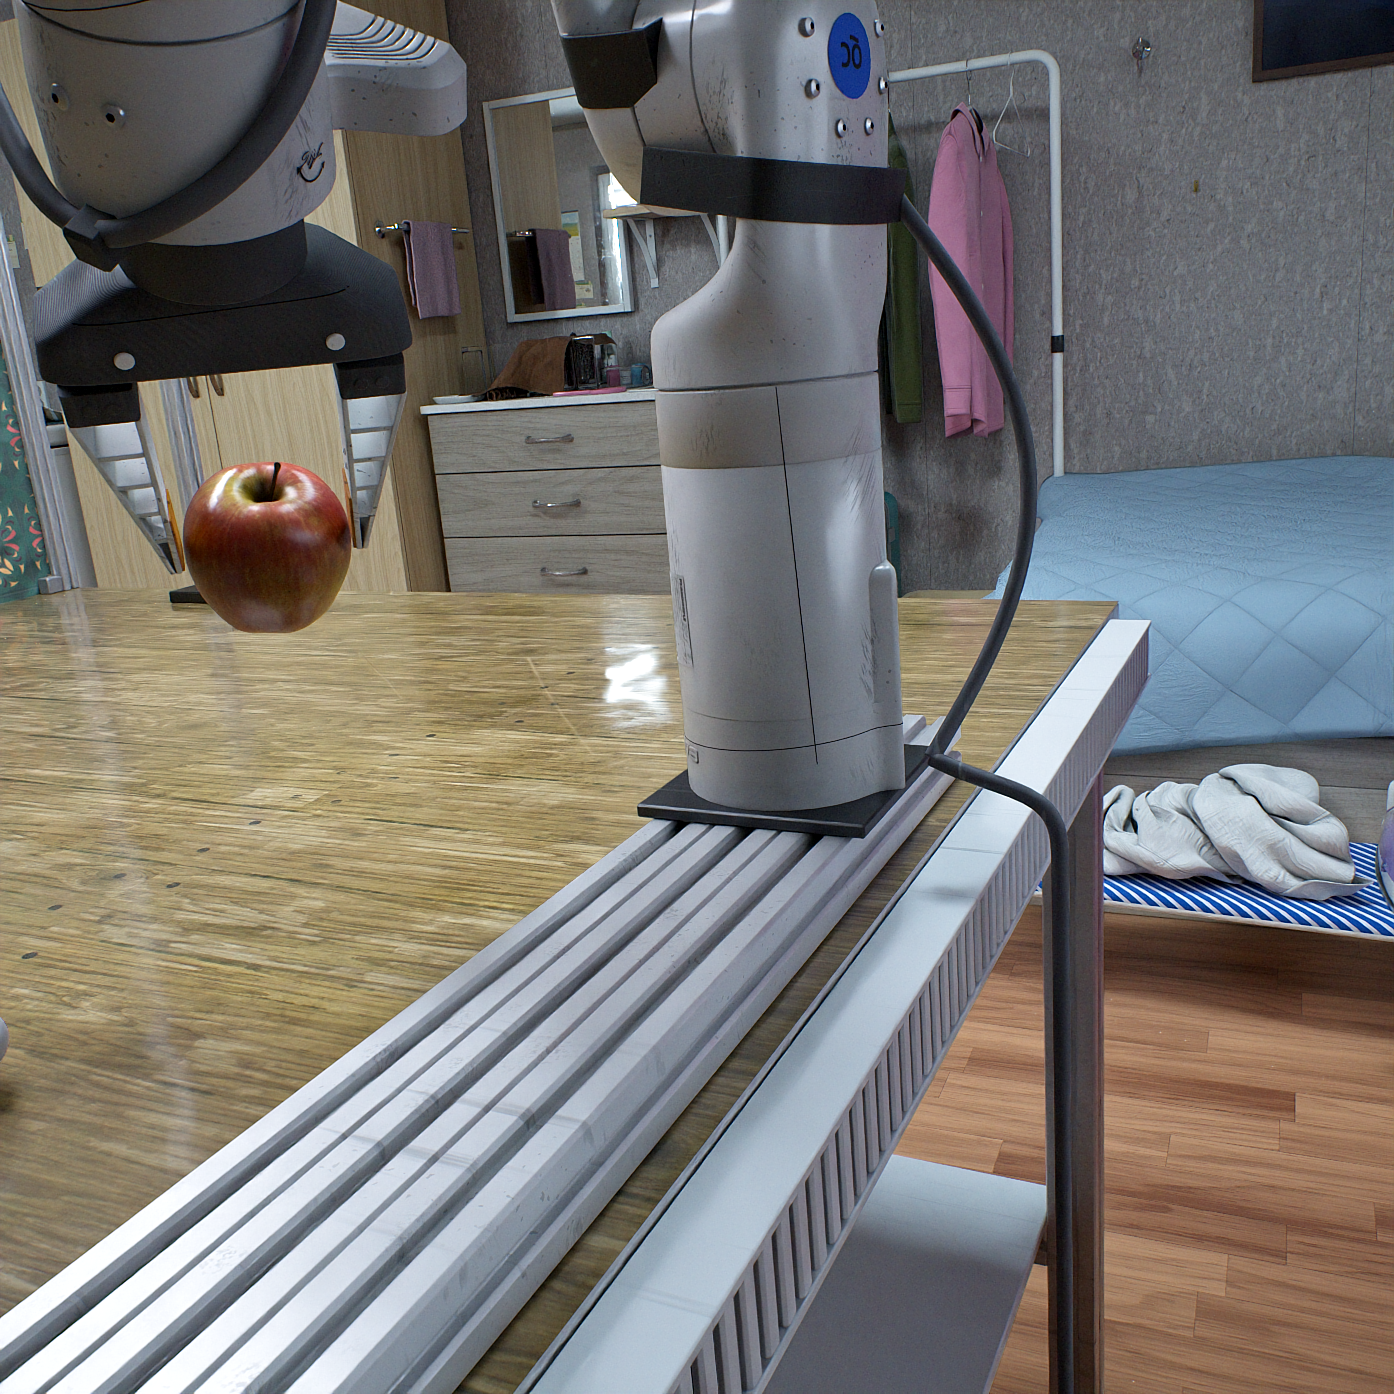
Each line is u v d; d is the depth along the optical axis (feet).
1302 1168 5.072
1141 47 10.347
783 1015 1.506
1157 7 10.350
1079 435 11.469
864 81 1.621
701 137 1.602
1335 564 6.821
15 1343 0.953
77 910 1.978
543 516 12.078
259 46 1.060
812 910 1.672
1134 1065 5.840
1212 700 6.634
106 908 1.976
